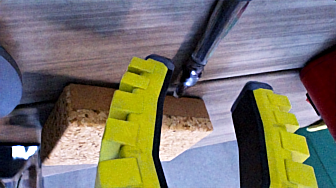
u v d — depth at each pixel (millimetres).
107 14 131
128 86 113
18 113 183
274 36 178
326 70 202
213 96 229
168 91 205
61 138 164
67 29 133
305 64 221
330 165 1180
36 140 221
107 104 171
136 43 153
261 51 190
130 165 88
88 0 122
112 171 85
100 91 174
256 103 125
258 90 130
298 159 111
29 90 166
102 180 83
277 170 100
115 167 86
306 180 99
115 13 132
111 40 147
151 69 121
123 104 104
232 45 176
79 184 1379
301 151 108
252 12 154
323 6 165
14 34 128
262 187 96
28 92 167
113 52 155
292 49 197
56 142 169
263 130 115
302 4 158
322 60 206
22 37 131
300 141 112
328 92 198
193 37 160
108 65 163
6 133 201
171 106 200
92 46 147
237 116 136
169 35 154
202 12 145
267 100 126
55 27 131
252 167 109
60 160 190
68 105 158
